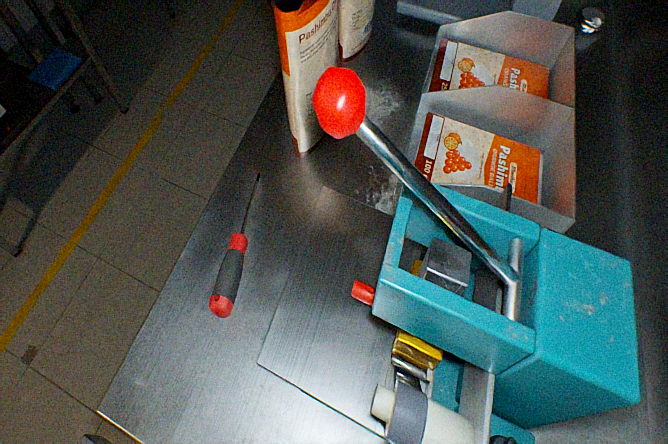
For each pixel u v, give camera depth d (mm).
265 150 591
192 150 1720
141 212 1568
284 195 550
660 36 552
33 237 1526
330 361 406
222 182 564
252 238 517
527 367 246
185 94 1898
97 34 2157
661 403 386
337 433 401
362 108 203
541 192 532
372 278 450
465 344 264
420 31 720
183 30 2150
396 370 355
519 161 528
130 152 1725
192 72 1975
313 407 414
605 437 392
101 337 1323
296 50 436
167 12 2238
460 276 271
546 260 256
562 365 225
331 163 575
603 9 735
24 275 1447
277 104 639
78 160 1713
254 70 1968
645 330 434
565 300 242
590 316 236
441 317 250
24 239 1525
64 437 1177
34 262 1472
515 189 506
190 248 513
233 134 1759
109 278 1430
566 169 466
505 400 310
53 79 1511
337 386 394
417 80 656
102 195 1615
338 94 195
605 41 690
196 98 1882
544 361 229
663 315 413
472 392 312
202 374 434
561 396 254
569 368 224
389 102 633
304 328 424
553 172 506
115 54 2066
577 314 237
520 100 517
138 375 436
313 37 442
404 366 362
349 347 412
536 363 235
